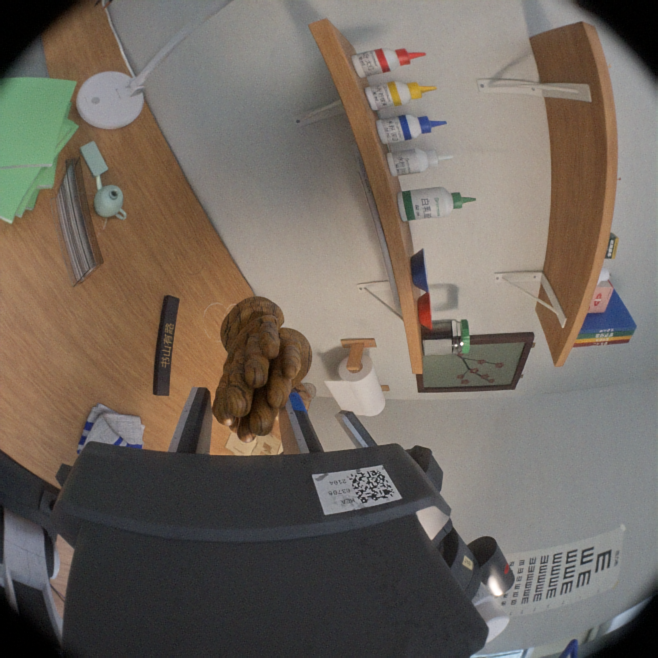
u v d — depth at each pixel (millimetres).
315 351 831
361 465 62
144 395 368
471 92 232
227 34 205
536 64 139
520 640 181
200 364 496
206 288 518
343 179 415
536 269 420
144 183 349
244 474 54
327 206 464
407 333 428
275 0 151
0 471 215
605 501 346
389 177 268
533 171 287
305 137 365
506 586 133
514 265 435
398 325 656
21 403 160
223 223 542
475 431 739
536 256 400
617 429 461
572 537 346
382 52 160
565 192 247
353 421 161
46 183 156
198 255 494
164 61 233
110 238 305
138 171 330
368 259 534
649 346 379
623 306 299
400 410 901
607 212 163
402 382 845
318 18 183
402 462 65
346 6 159
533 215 345
